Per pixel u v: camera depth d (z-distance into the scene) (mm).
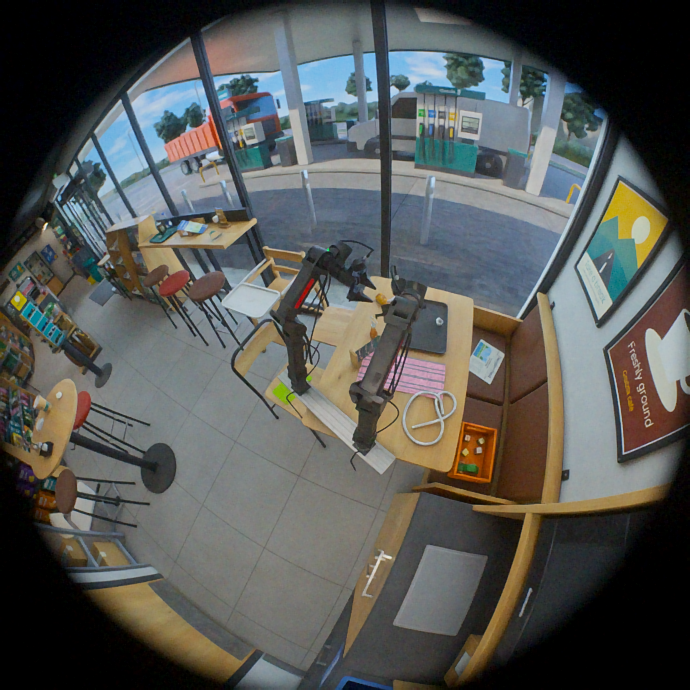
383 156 970
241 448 1690
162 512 1378
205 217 1676
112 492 1434
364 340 1241
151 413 1912
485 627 346
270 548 1259
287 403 1385
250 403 1905
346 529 1318
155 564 1106
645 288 368
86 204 2206
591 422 559
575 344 779
